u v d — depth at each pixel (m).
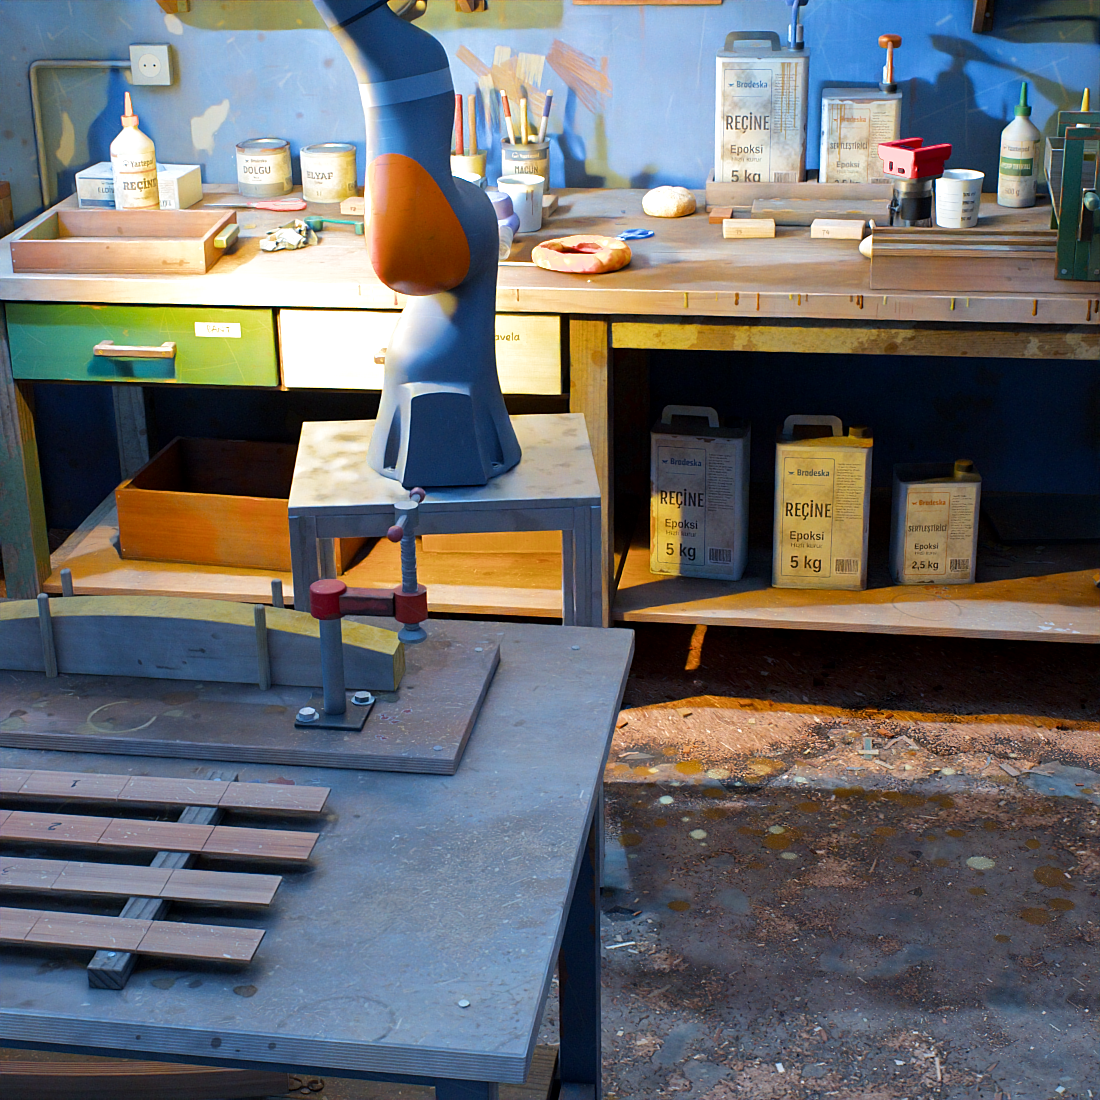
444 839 1.906
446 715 2.101
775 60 3.888
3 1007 1.676
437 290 2.989
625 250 3.617
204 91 4.336
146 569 4.007
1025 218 3.878
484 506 3.003
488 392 3.083
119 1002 1.679
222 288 3.616
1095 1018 2.930
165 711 2.126
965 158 4.110
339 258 3.739
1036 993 2.990
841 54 4.076
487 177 4.297
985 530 4.075
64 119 4.413
